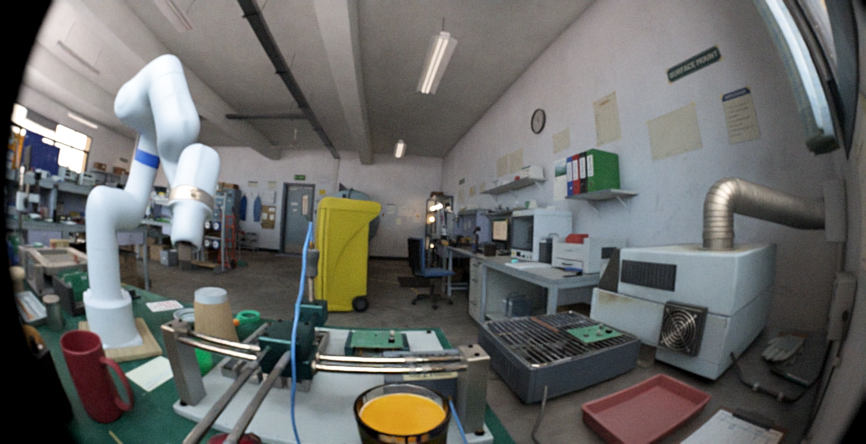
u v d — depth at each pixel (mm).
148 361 206
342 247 2915
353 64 2781
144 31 1349
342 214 2939
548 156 2966
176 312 394
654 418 278
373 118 5466
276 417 229
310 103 4567
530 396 387
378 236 8006
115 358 142
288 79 3142
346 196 4202
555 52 2782
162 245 3294
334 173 7761
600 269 1485
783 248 669
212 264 3510
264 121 5224
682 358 388
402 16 2497
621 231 1883
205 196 287
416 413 189
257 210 7010
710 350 329
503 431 281
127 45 1146
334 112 5069
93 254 166
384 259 7984
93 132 2639
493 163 4573
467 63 3446
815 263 461
